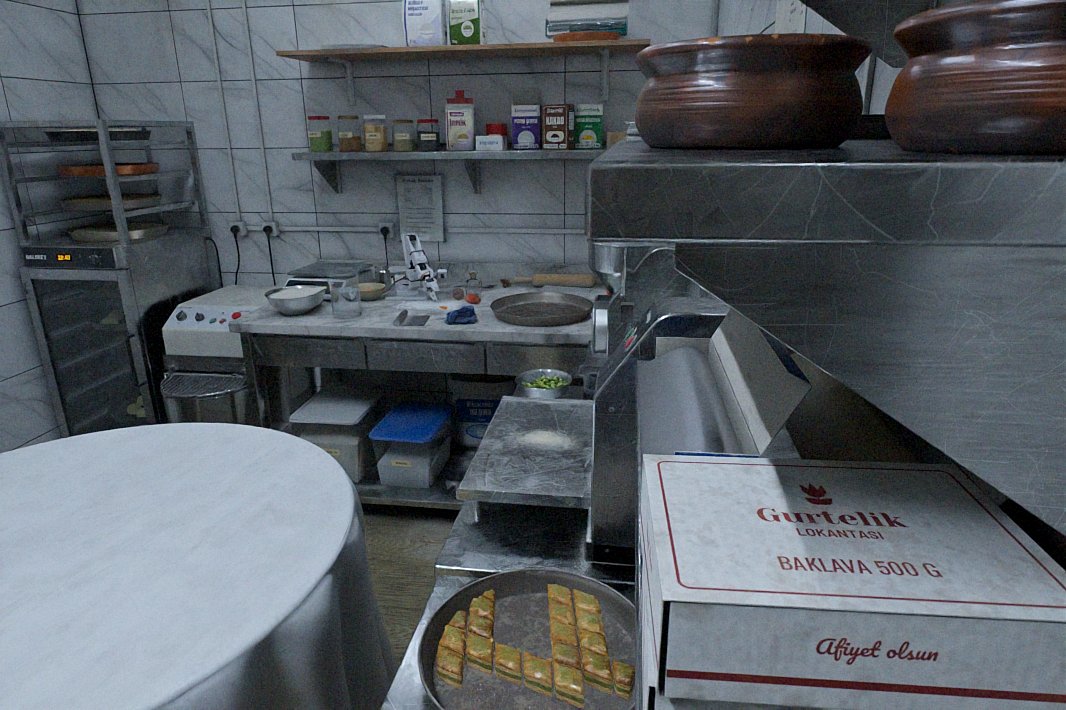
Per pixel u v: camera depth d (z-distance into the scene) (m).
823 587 0.309
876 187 0.231
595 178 0.244
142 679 1.052
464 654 0.940
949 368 0.323
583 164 2.950
